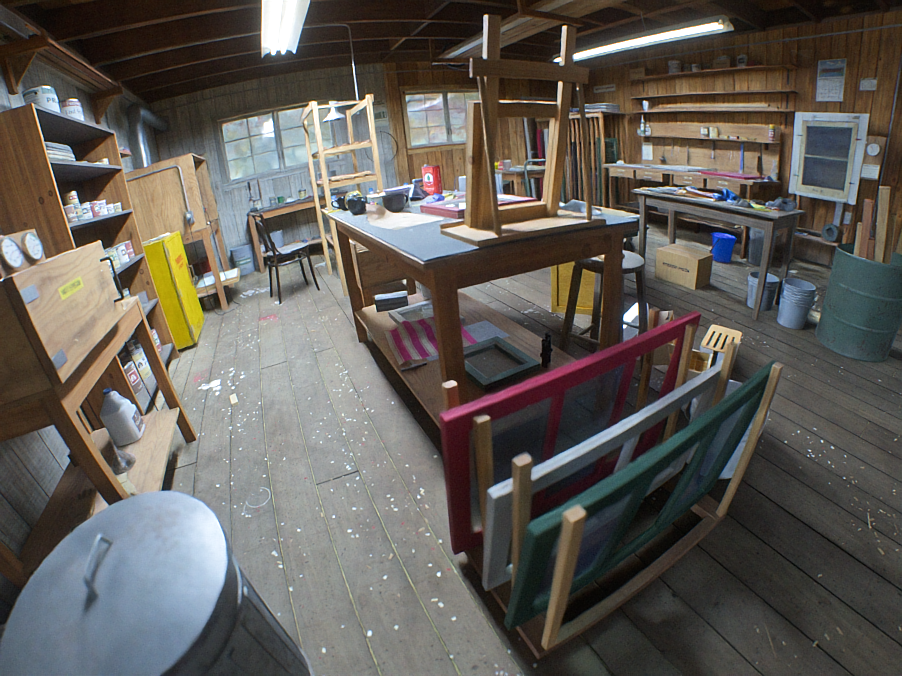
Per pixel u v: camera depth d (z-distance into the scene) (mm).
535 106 1023
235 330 3116
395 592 1055
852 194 2565
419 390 1660
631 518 784
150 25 2242
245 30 2622
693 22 2578
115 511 612
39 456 1180
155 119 3436
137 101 3300
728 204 2284
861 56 2232
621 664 764
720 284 2973
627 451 919
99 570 466
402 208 1792
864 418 1307
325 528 1297
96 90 2151
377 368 2305
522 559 642
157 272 2549
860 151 2371
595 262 1666
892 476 1006
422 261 996
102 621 392
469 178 1095
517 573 686
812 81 2719
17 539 913
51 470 1230
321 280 4096
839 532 900
